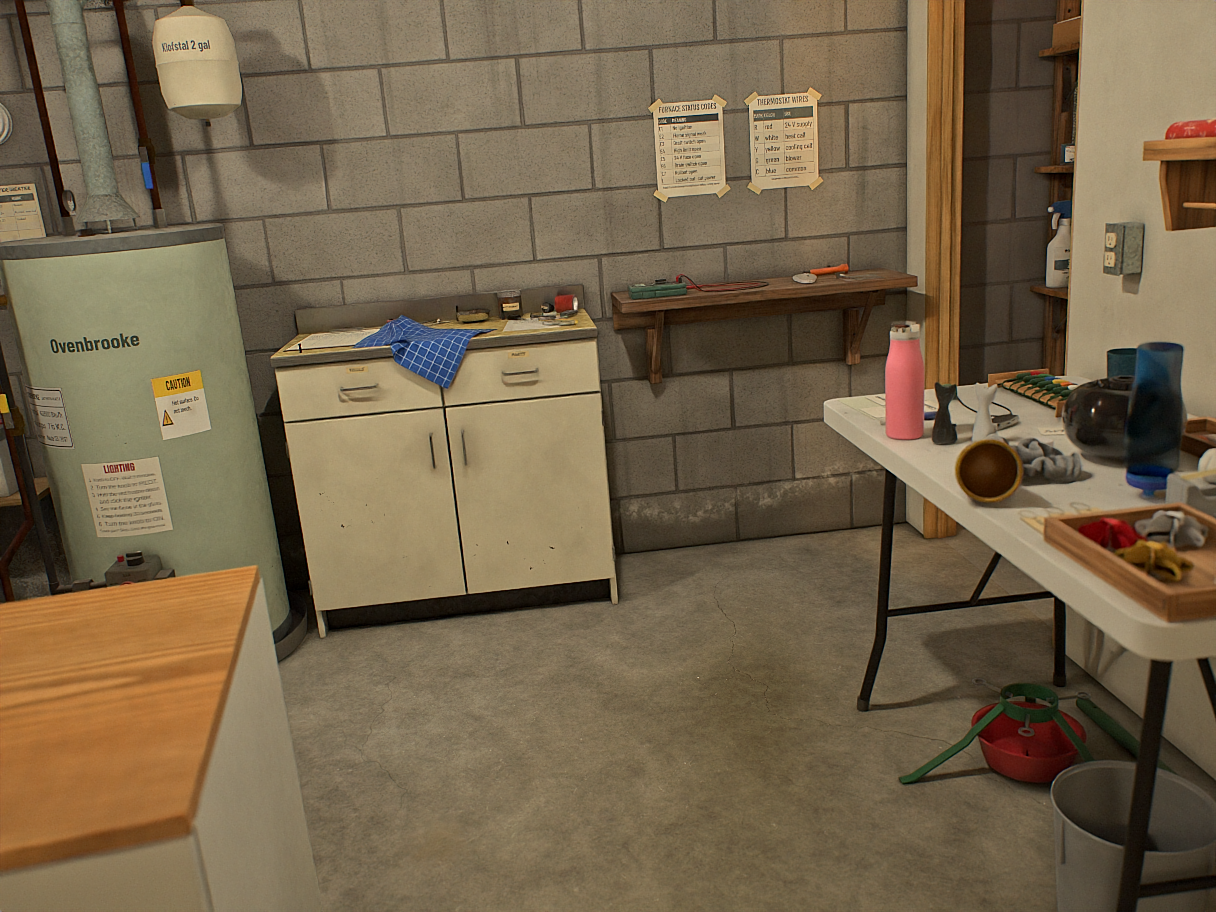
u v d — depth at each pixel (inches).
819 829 78.89
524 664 109.25
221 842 38.63
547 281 127.22
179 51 100.46
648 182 125.28
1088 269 90.48
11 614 52.44
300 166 120.67
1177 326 79.19
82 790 35.94
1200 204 70.08
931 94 119.72
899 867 74.05
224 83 102.82
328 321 124.93
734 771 87.22
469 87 120.30
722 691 100.45
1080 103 89.10
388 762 92.79
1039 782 82.45
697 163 125.14
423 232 124.11
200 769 36.89
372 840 81.91
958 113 120.62
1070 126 127.96
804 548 134.95
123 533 104.14
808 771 86.38
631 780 87.12
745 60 122.72
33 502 99.99
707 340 131.29
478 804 85.50
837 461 137.51
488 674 107.69
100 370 99.65
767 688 100.34
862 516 140.01
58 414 101.55
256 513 112.80
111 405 100.66
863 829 78.48
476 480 115.70
